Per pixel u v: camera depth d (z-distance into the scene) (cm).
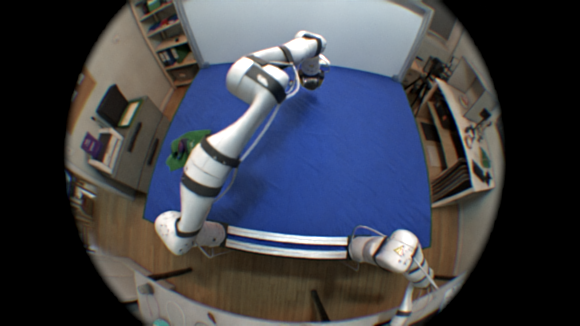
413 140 81.1
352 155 78.6
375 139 81.8
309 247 62.9
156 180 75.8
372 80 100.5
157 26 128.2
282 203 70.8
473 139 93.1
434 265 112.0
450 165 121.1
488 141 86.1
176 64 186.9
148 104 131.6
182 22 71.8
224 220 68.1
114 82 105.7
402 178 72.6
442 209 139.6
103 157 82.5
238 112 90.9
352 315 104.0
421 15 49.1
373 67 99.6
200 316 54.2
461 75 101.1
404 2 47.2
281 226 66.9
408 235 30.8
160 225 32.7
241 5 69.2
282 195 72.2
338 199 70.6
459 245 109.5
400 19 59.4
